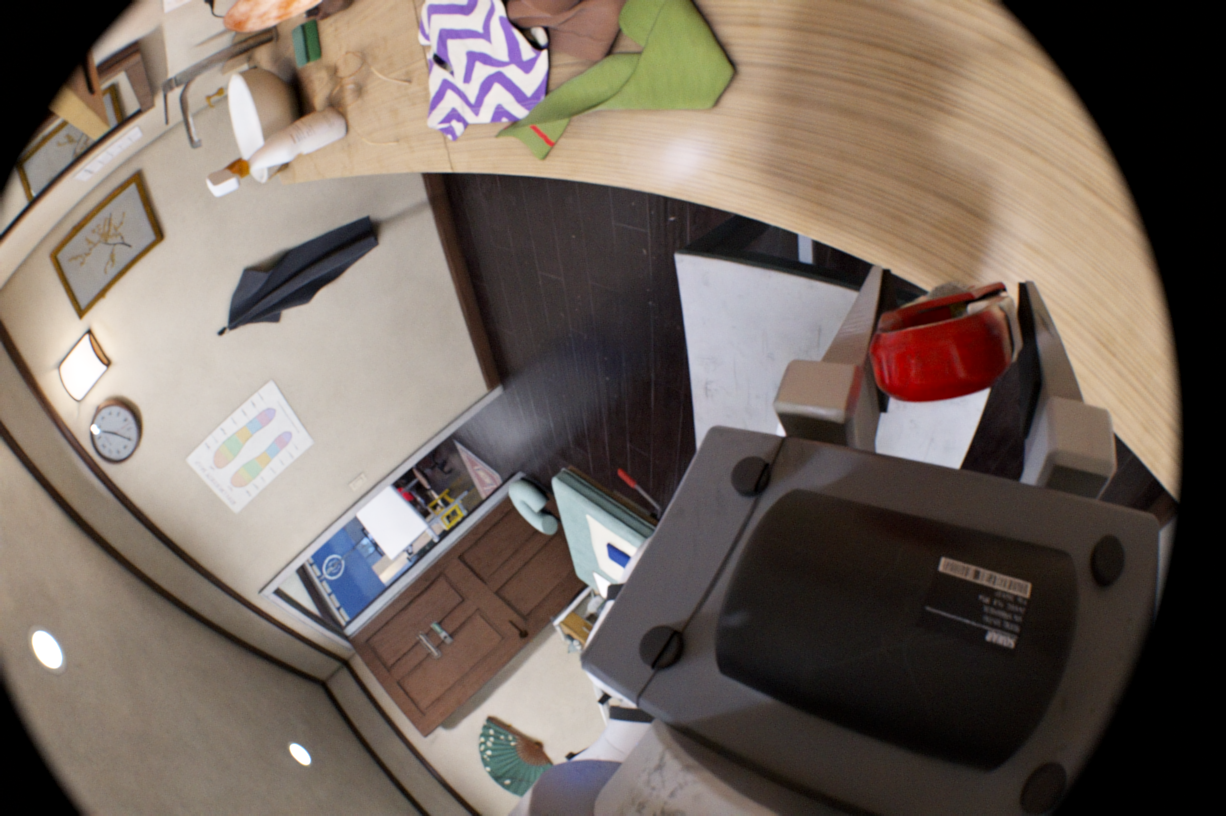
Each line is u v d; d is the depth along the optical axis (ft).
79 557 2.940
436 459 20.666
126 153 2.001
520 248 6.315
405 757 8.125
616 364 6.586
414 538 18.474
